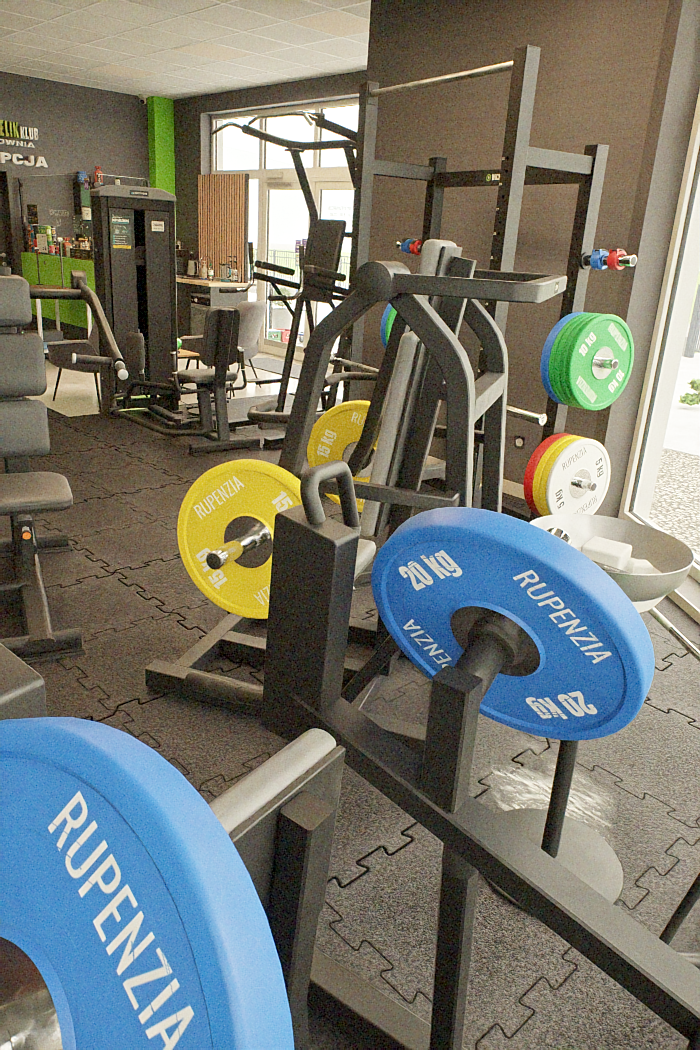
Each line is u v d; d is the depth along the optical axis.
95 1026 0.500
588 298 4.345
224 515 2.137
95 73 8.891
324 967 1.595
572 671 1.127
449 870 1.161
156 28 6.711
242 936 0.473
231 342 5.401
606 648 1.052
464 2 4.555
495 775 2.333
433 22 4.739
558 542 1.024
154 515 4.269
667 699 2.789
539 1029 1.581
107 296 6.031
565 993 1.661
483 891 1.911
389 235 5.334
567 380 3.587
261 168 9.555
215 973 0.455
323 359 1.984
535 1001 1.639
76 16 6.476
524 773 2.350
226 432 5.558
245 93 9.259
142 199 5.950
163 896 0.490
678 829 2.157
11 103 9.231
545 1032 1.575
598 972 1.714
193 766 2.293
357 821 2.116
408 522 1.162
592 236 3.636
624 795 2.280
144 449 5.519
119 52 7.714
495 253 3.414
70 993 0.515
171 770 0.549
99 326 3.054
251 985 0.460
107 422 6.208
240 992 0.451
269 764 0.984
